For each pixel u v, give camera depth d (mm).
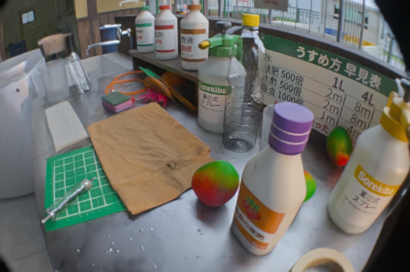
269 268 258
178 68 674
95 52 2223
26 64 1024
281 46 497
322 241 280
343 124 426
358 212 252
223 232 317
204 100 513
